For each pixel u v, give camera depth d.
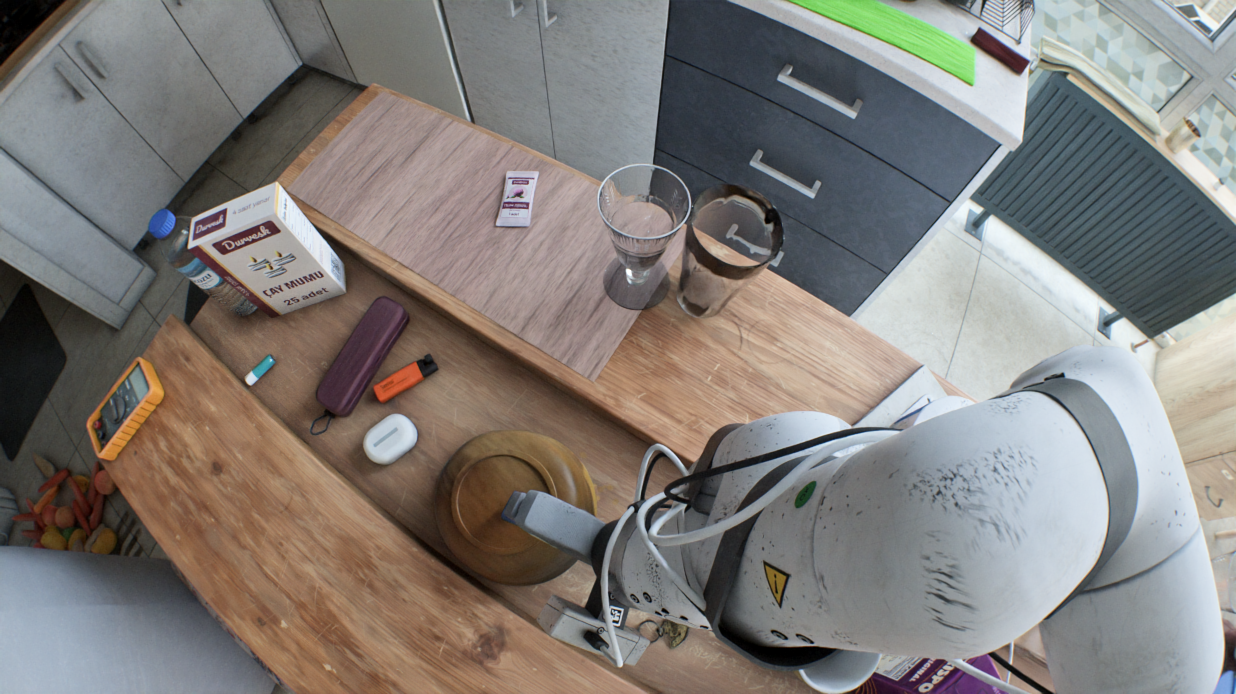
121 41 1.060
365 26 1.371
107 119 1.161
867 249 1.120
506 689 0.465
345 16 1.367
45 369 1.420
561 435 0.590
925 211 0.925
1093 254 1.343
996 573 0.107
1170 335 1.470
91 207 1.257
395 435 0.561
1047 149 1.199
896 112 0.785
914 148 0.823
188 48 1.301
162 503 0.511
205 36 1.333
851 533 0.145
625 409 0.565
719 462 0.310
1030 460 0.116
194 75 1.386
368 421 0.591
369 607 0.488
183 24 1.228
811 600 0.164
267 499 0.521
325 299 0.641
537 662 0.476
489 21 1.127
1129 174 1.047
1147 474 0.120
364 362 0.584
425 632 0.482
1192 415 1.199
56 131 1.008
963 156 0.767
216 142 1.639
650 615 0.526
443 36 1.255
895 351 0.591
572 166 1.516
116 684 0.574
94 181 1.224
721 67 0.926
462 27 1.191
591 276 0.616
